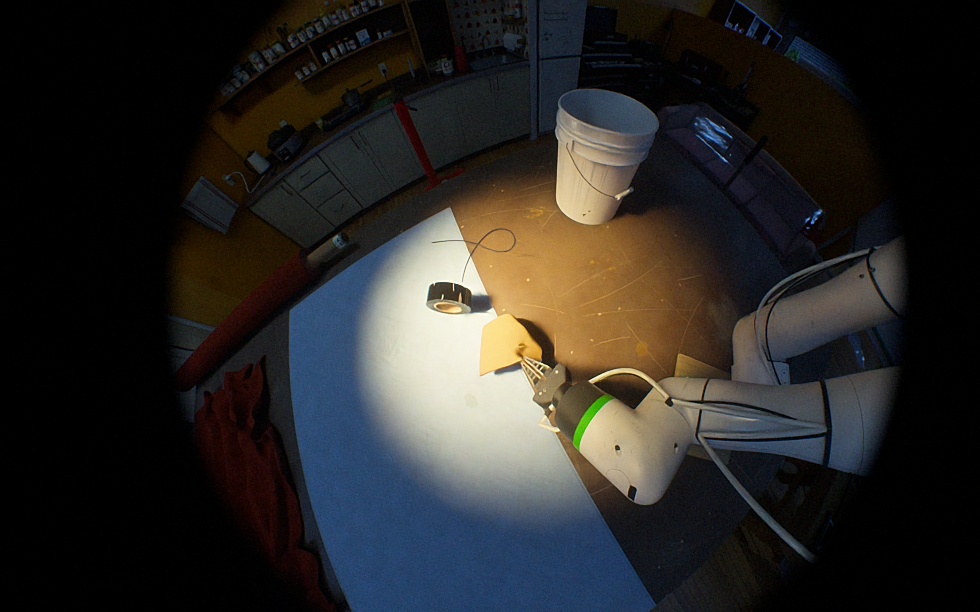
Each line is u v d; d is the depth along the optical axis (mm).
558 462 467
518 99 1837
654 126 459
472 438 490
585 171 541
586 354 573
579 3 1147
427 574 333
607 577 335
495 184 830
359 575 304
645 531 381
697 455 435
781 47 2192
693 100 2206
